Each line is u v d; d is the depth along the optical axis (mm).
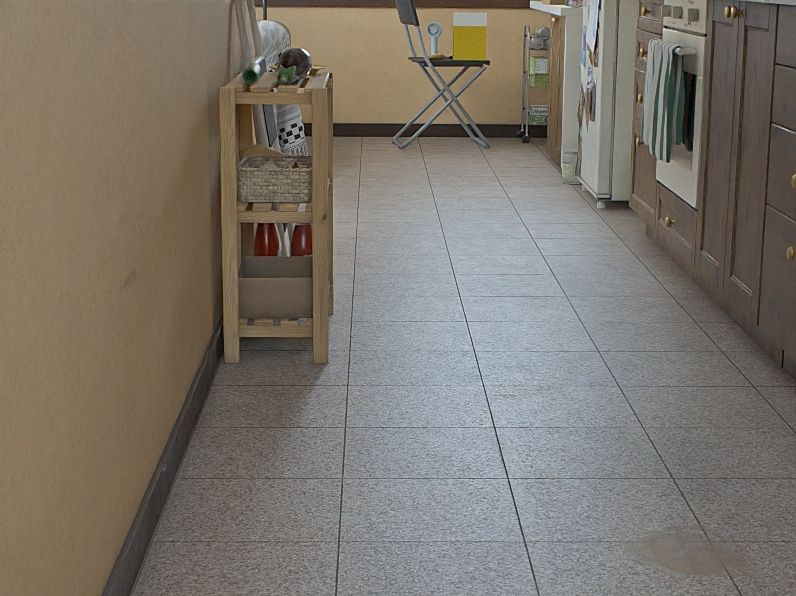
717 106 3949
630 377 3448
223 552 2405
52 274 1740
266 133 4098
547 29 7839
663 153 4295
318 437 2993
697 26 4143
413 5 7453
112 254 2143
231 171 3438
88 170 1959
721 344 3756
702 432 3045
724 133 3870
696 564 2371
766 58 3461
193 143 3114
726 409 3205
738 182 3720
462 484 2729
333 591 2259
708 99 4030
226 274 3493
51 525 1739
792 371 3457
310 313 3572
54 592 1757
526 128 7936
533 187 6386
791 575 2332
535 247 5028
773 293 3382
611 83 5714
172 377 2797
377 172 6806
